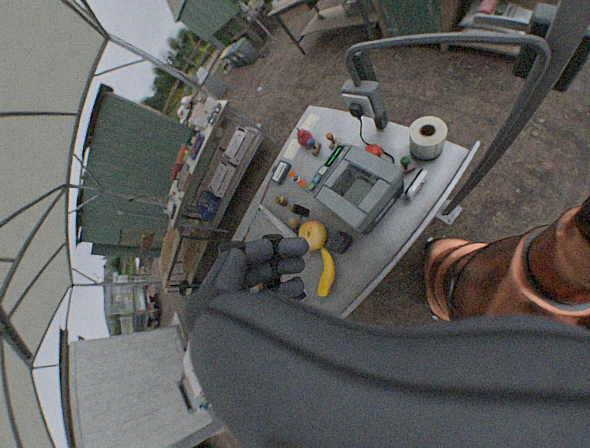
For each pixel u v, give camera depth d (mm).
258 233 729
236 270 54
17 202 674
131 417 1667
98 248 2788
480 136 828
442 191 398
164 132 2511
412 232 442
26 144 608
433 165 415
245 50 2707
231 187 2152
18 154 563
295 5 1194
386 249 483
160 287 5134
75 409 1212
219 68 4702
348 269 550
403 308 1078
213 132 1520
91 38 664
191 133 1759
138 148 2387
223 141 3187
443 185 396
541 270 140
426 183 426
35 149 715
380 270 486
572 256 94
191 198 3647
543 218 576
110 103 1707
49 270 1272
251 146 1993
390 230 481
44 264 1168
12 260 511
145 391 2141
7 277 440
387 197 395
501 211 752
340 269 567
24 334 796
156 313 5451
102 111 1694
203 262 3048
